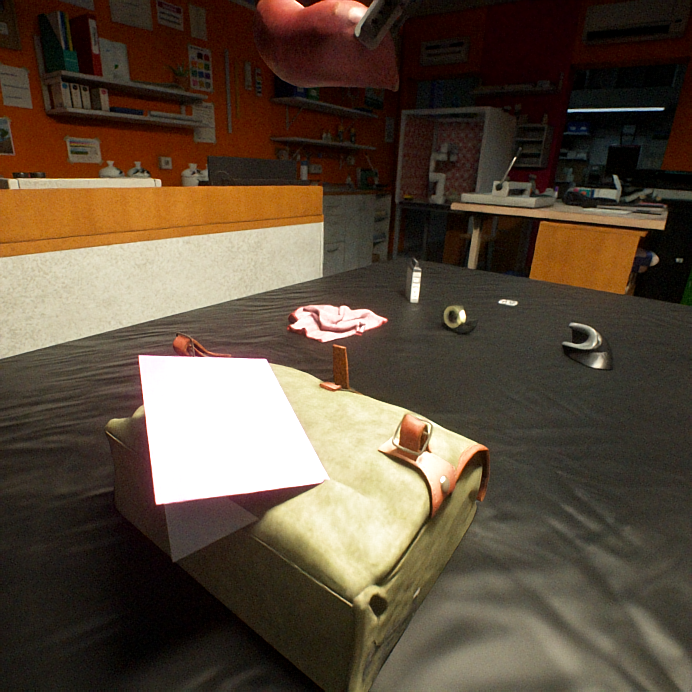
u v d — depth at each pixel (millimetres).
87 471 557
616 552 467
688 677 346
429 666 351
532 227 5105
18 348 979
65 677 330
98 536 460
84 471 557
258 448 346
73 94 2527
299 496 328
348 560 299
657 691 336
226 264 1405
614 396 814
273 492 335
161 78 3117
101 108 2682
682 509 533
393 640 352
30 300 975
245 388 413
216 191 1312
